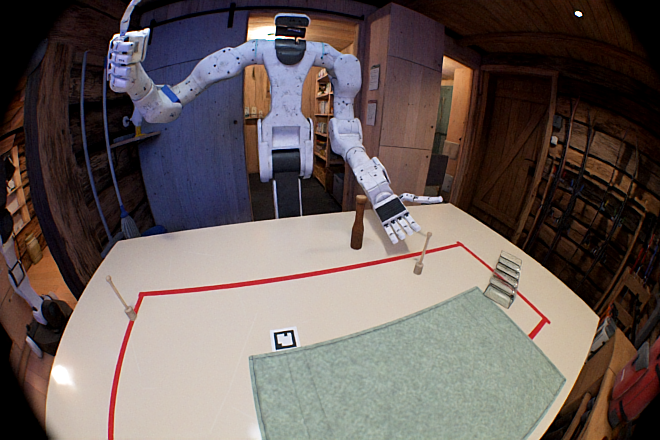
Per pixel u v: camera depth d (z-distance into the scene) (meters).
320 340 0.323
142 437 0.111
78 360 0.139
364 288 0.435
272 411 0.211
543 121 1.463
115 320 0.257
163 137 1.253
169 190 1.475
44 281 0.694
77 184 0.548
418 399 0.234
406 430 0.195
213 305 0.356
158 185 1.410
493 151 2.224
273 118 0.703
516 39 0.994
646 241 0.454
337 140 0.810
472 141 2.346
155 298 0.337
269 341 0.310
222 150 1.515
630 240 0.647
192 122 1.305
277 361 0.279
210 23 0.932
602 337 0.536
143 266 0.409
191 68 1.081
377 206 0.600
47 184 0.301
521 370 0.242
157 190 1.425
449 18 1.215
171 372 0.221
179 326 0.298
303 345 0.312
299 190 0.890
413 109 1.511
